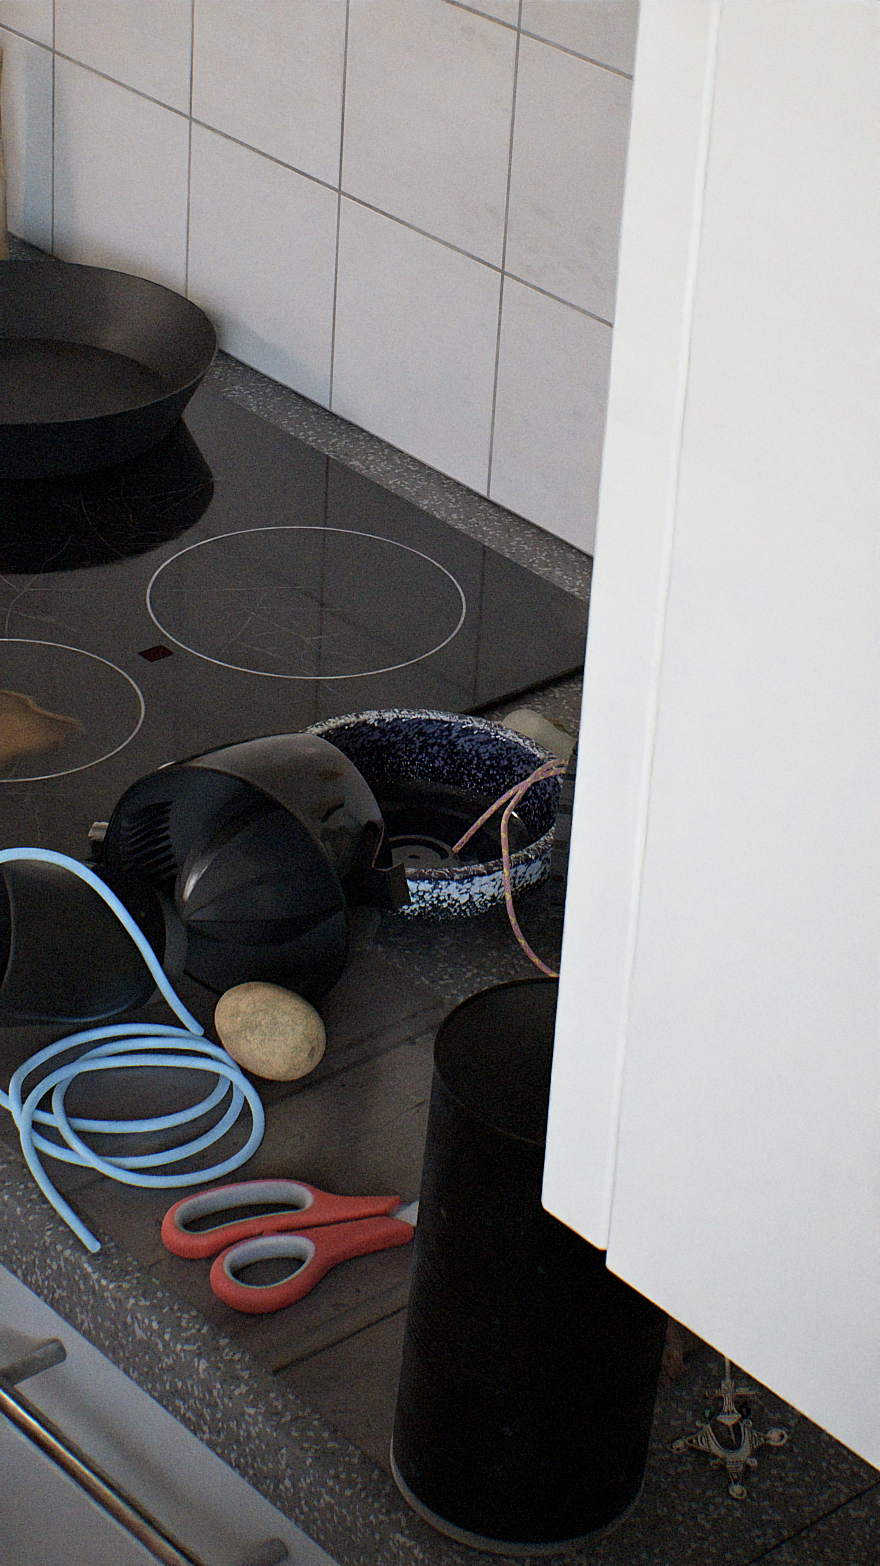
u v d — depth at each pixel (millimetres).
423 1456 1375
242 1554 1558
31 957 1600
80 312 2322
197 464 2187
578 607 2048
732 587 595
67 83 2405
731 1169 635
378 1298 1501
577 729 1937
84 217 2431
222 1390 1453
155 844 1714
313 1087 1630
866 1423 625
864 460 564
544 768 1787
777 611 588
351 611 2030
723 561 595
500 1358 1330
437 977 1719
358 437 2246
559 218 2060
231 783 1718
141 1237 1528
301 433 2247
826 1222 619
